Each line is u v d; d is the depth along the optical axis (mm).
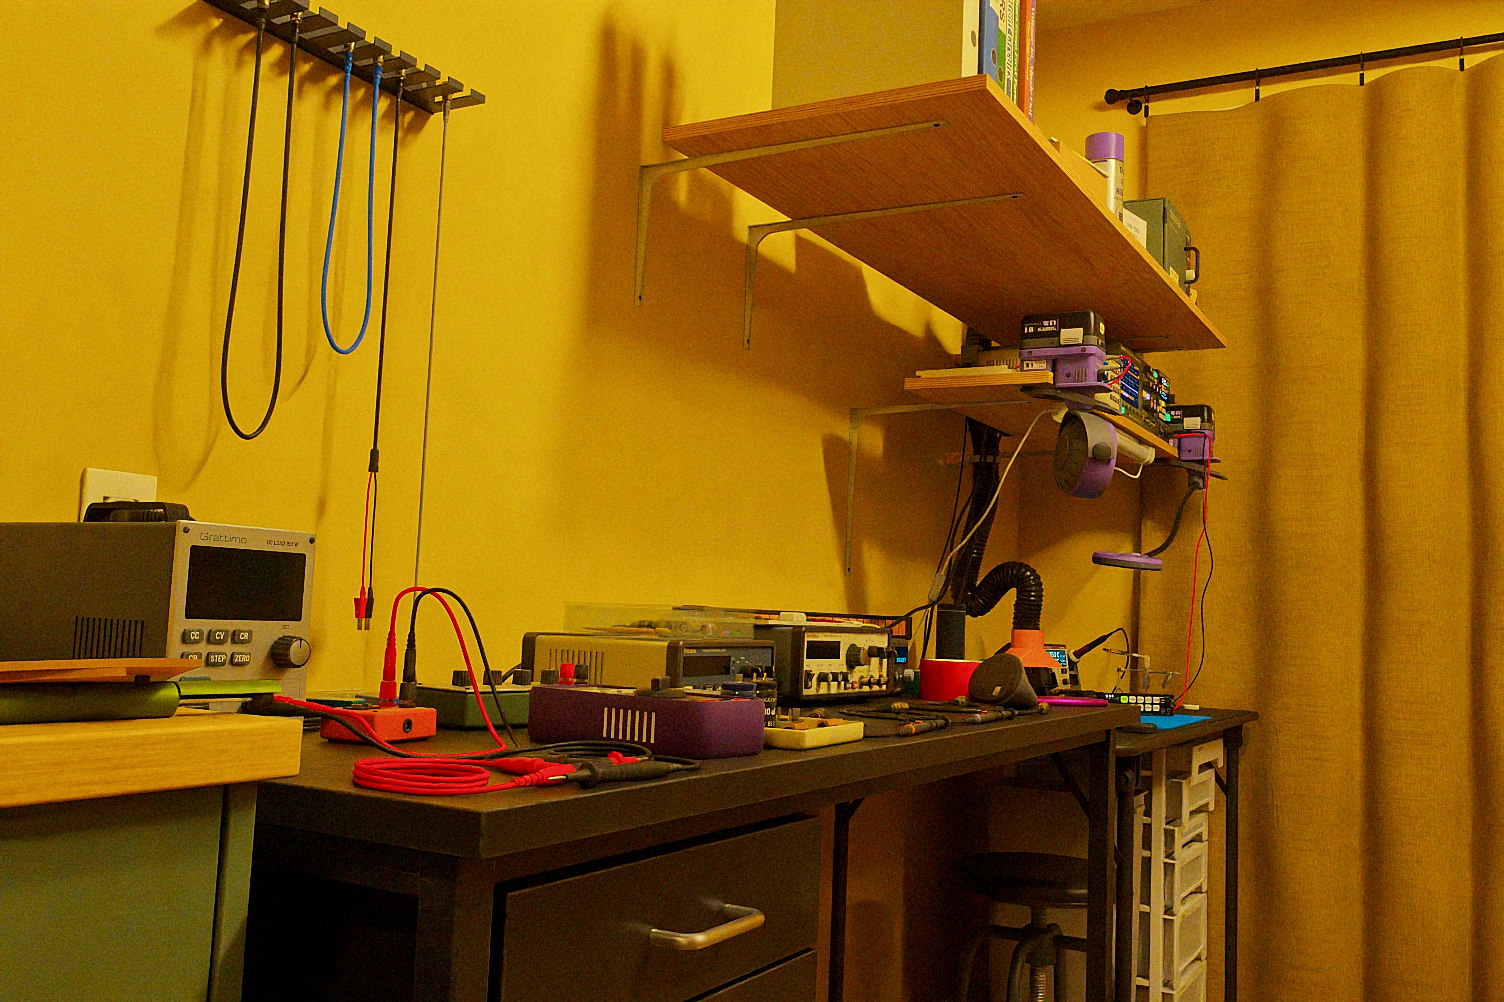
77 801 619
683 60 1988
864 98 1642
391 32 1463
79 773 597
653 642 1327
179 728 644
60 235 1124
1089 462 2096
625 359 1849
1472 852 2782
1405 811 2795
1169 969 2595
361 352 1420
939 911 2852
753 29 2177
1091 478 2106
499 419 1615
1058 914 2489
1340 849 2881
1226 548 3081
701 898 924
